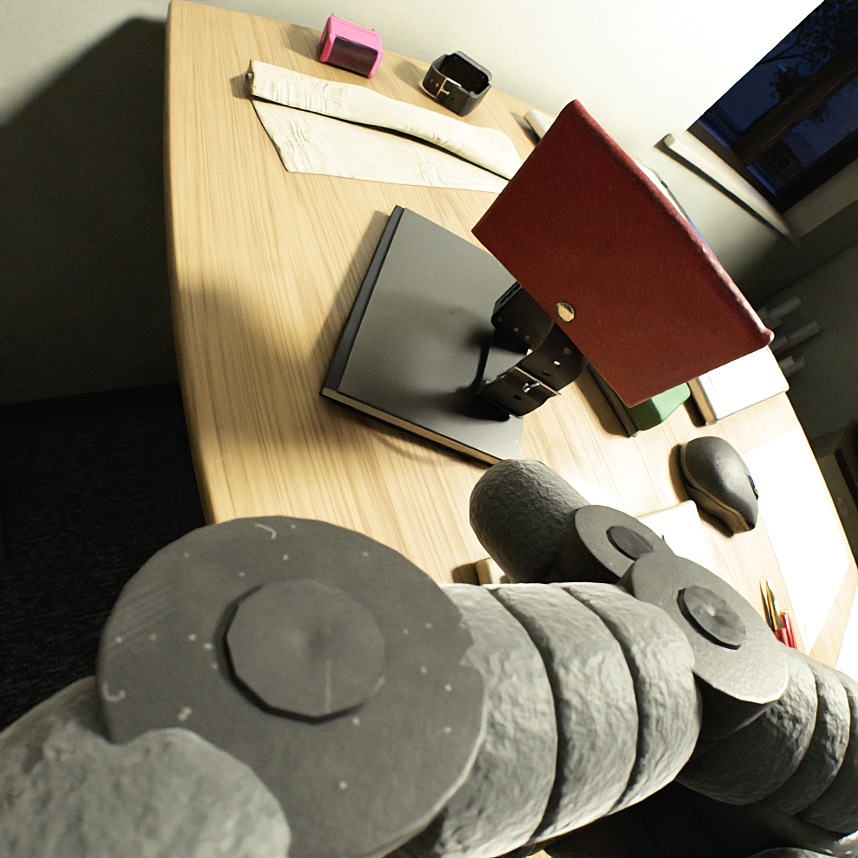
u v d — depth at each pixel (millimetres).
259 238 213
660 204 123
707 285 128
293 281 213
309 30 341
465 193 326
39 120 321
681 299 137
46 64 279
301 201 238
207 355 176
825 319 1787
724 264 1374
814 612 361
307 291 215
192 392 167
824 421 1860
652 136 671
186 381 169
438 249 260
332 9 349
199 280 187
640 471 289
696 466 301
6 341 567
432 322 231
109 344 702
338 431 192
